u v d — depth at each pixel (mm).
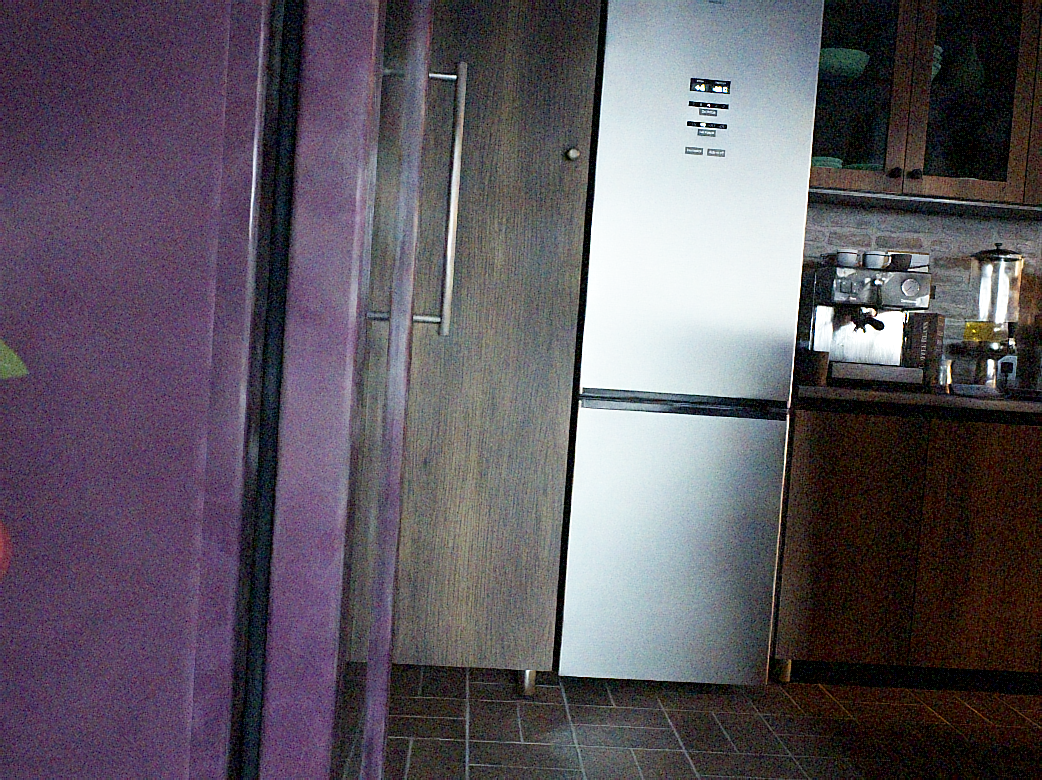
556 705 2632
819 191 3094
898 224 3402
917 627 2869
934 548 2859
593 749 2362
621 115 2663
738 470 2733
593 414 2703
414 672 2810
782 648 2850
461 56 2494
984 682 3086
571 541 2718
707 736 2492
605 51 2651
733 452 2730
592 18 2507
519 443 2555
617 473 2715
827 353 2899
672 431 2717
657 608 2742
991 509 2862
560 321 2543
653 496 2724
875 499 2842
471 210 2516
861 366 2955
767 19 2671
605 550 2725
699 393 2716
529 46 2502
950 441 2844
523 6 2496
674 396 2749
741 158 2687
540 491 2564
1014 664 2891
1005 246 3427
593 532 2720
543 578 2577
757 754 2402
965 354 3441
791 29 2676
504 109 2507
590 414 2702
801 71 2684
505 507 2561
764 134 2687
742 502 2739
